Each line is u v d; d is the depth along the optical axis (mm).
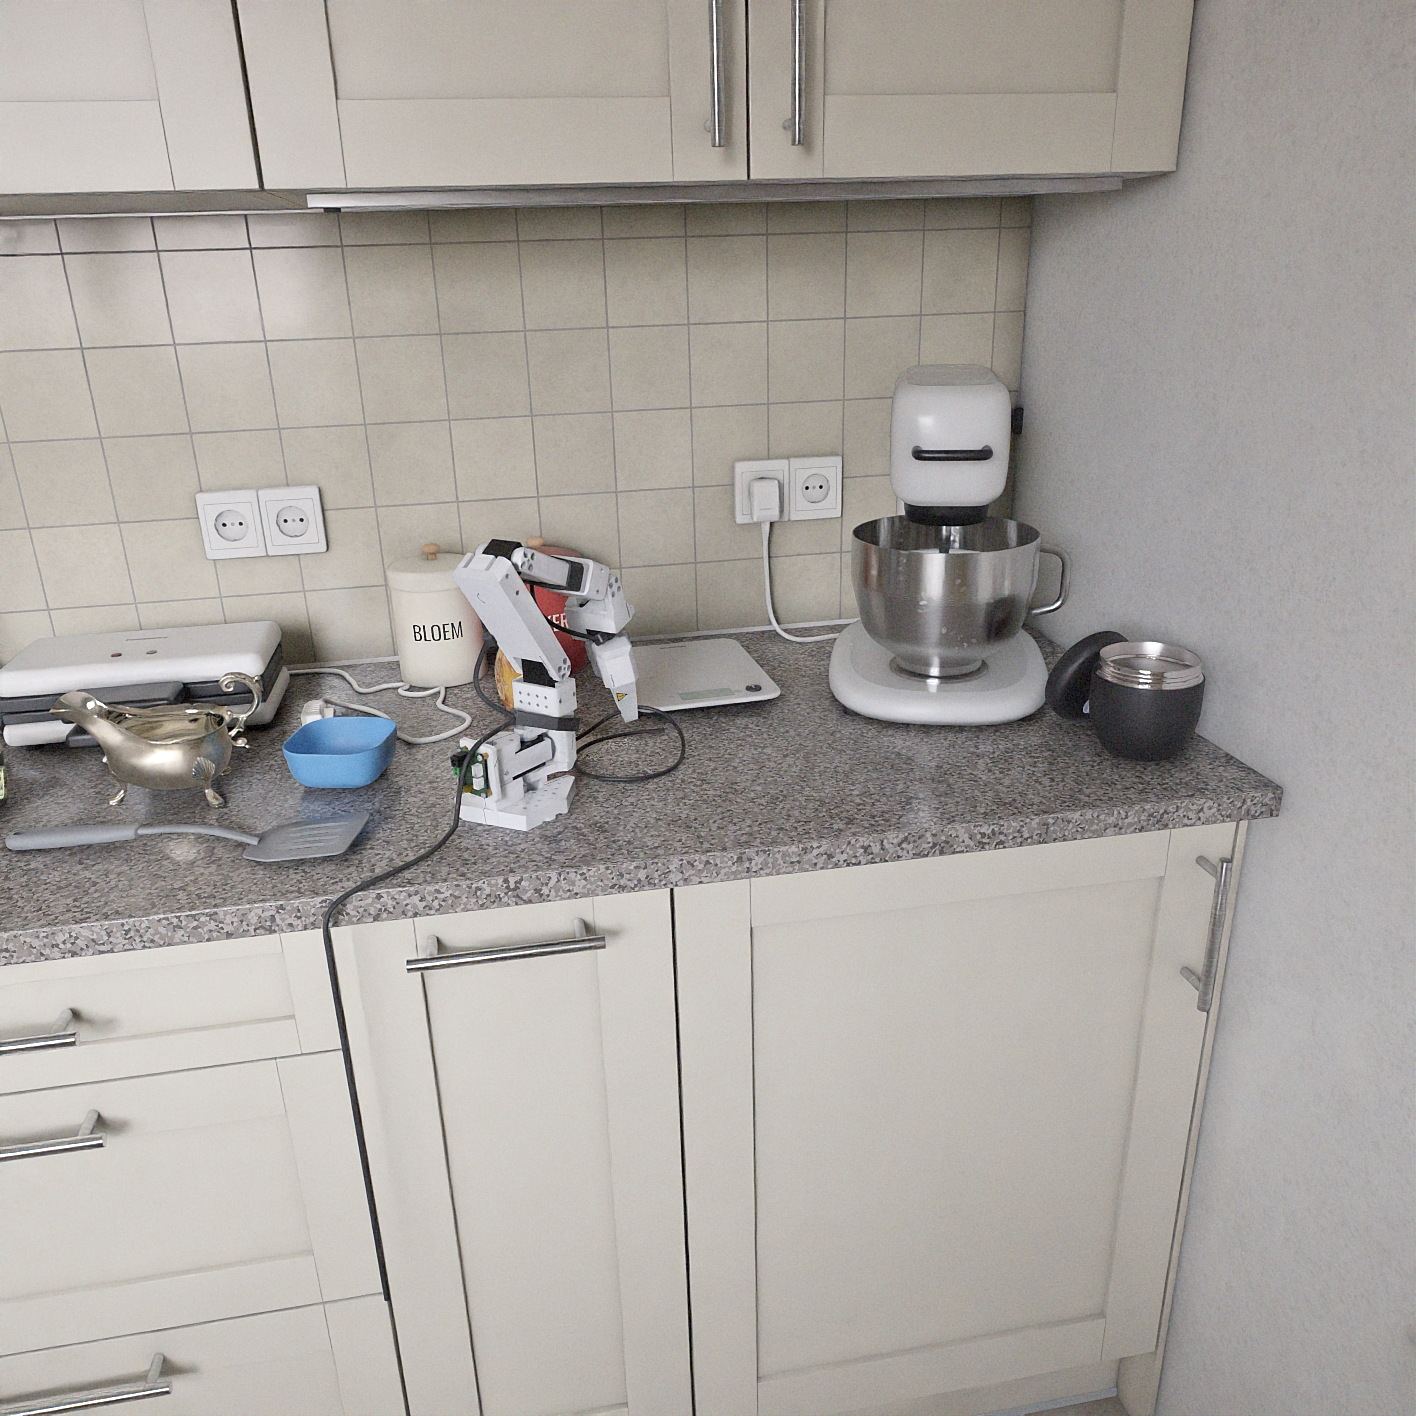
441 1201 1114
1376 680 952
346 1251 1114
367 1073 1049
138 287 1302
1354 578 965
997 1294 1308
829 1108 1170
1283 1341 1158
